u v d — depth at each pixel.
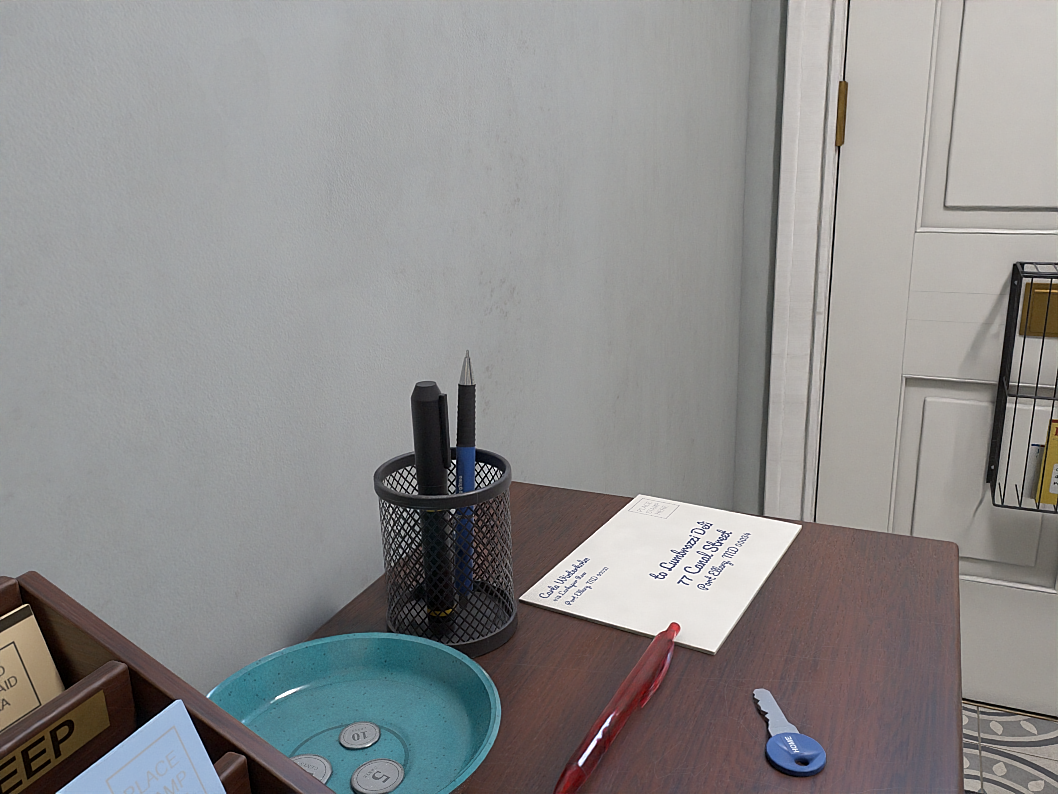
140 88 0.379
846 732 0.397
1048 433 1.398
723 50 1.336
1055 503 1.449
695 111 1.220
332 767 0.375
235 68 0.429
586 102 0.849
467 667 0.405
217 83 0.419
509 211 0.717
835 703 0.416
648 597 0.508
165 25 0.388
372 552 0.578
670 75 1.095
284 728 0.396
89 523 0.376
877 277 1.532
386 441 0.581
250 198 0.446
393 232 0.566
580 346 0.893
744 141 1.537
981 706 1.671
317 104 0.487
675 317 1.221
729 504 1.716
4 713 0.285
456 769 0.365
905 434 1.600
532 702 0.424
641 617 0.488
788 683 0.432
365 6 0.518
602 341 0.953
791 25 1.459
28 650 0.295
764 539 0.572
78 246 0.359
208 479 0.437
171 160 0.398
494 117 0.679
